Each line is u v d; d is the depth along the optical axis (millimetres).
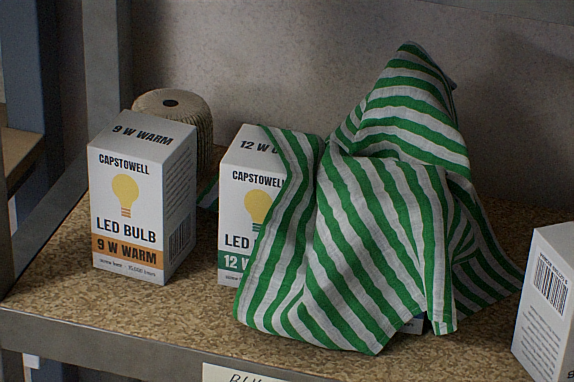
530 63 1131
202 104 1149
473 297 1062
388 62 1058
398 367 986
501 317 1044
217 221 1129
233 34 1189
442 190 975
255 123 1238
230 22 1183
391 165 995
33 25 1167
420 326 1014
